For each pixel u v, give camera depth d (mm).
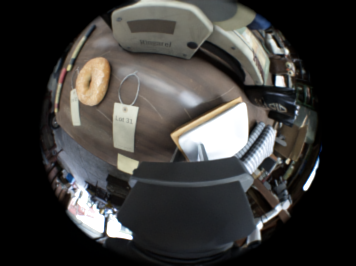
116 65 72
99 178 996
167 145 143
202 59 97
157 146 140
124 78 83
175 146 147
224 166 50
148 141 133
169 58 89
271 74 125
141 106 109
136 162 144
